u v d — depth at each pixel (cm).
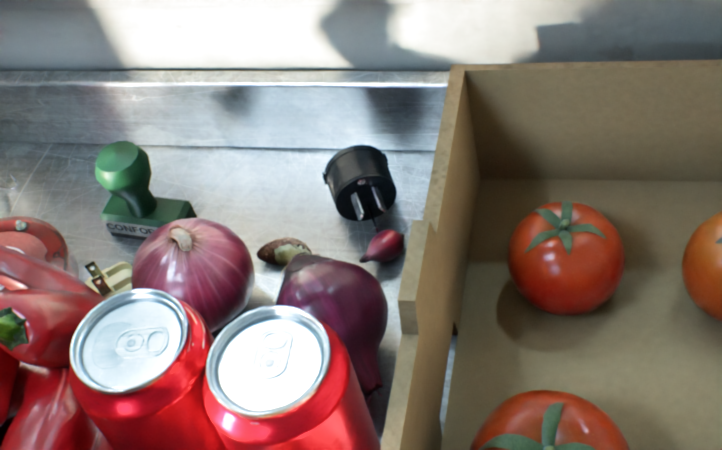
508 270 59.6
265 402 43.5
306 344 45.0
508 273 59.4
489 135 61.4
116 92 69.0
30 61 70.8
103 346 47.0
